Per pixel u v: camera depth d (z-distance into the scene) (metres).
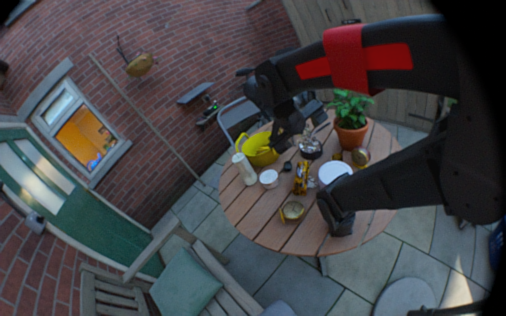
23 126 0.627
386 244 0.660
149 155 1.691
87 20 0.596
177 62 1.428
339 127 0.378
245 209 0.502
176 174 1.981
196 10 1.176
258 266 1.056
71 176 1.153
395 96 0.839
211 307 0.609
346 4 0.479
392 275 0.538
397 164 0.088
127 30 0.930
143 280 1.002
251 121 2.377
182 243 1.567
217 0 1.202
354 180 0.166
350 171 0.319
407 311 0.326
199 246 0.873
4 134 0.370
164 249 1.641
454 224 0.340
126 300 0.615
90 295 0.458
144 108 1.457
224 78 1.843
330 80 0.103
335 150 0.455
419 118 0.736
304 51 0.101
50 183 0.767
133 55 1.123
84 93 1.003
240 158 0.501
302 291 0.802
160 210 2.012
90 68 0.922
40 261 0.363
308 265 0.886
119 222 1.477
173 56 1.368
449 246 0.324
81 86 0.951
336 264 0.791
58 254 0.497
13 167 0.430
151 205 1.912
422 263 0.434
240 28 1.598
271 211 0.449
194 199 1.934
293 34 1.487
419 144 0.069
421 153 0.056
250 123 2.380
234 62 1.813
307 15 0.823
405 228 0.619
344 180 0.213
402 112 0.880
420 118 0.725
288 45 1.707
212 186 1.897
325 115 0.297
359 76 0.072
